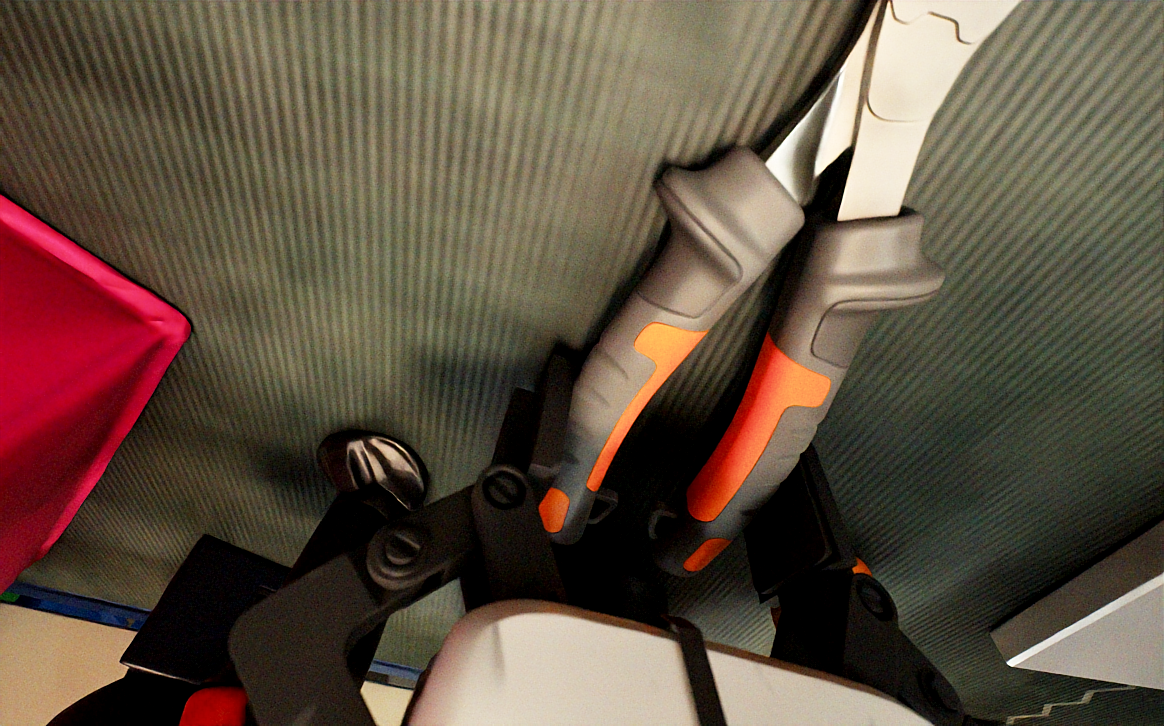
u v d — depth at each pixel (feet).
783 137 0.282
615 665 0.230
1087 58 0.271
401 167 0.355
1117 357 0.385
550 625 0.236
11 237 0.401
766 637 0.762
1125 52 0.267
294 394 0.527
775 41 0.282
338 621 0.245
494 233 0.380
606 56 0.297
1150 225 0.321
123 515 0.752
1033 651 0.602
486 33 0.296
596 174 0.342
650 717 0.217
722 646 0.271
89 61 0.333
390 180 0.362
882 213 0.293
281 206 0.386
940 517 0.532
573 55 0.298
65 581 0.958
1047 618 0.588
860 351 0.409
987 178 0.315
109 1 0.309
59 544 0.849
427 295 0.424
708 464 0.449
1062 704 0.791
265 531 0.732
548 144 0.333
